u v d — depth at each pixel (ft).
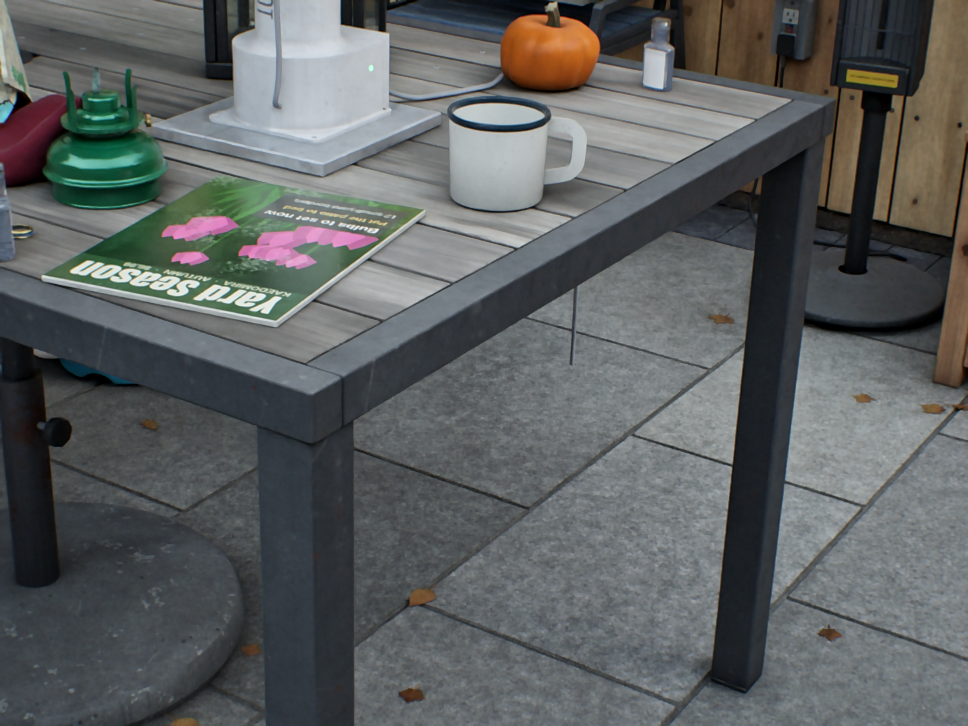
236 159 5.150
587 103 5.812
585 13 11.077
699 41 11.908
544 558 7.761
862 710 6.780
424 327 4.040
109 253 4.366
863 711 6.774
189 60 6.167
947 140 11.168
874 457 8.757
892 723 6.708
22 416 6.610
